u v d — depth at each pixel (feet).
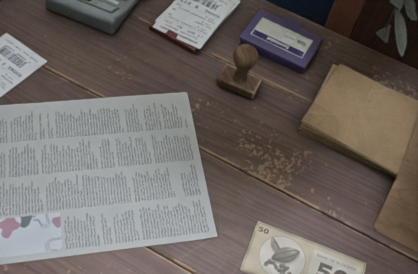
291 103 2.560
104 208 2.180
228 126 2.454
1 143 2.283
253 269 2.109
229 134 2.431
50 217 2.134
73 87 2.478
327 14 6.550
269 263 2.129
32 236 2.087
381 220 2.273
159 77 2.559
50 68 2.521
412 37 2.929
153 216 2.184
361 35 3.074
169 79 2.559
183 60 2.629
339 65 2.639
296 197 2.302
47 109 2.398
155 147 2.354
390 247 2.229
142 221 2.168
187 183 2.278
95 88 2.487
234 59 2.404
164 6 2.806
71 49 2.592
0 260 2.026
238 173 2.332
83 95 2.460
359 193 2.342
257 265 2.120
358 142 2.409
